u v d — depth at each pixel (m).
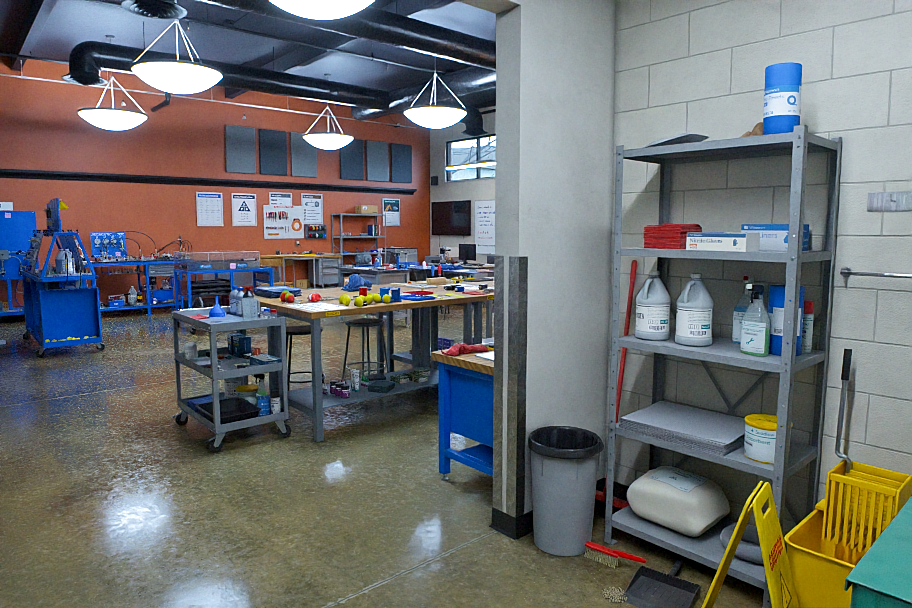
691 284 2.497
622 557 2.555
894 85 2.162
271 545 2.754
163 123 11.125
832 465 2.415
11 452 3.858
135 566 2.558
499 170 2.737
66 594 2.343
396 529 2.913
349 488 3.379
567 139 2.843
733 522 2.717
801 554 2.037
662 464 3.004
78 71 7.564
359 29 6.543
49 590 2.366
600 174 3.035
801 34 2.385
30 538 2.771
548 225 2.803
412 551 2.711
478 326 5.038
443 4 6.973
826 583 1.986
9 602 2.278
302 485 3.414
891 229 2.206
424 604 2.320
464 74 9.179
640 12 2.913
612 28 3.007
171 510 3.087
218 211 11.935
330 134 10.795
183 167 11.430
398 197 14.787
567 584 2.452
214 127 11.748
